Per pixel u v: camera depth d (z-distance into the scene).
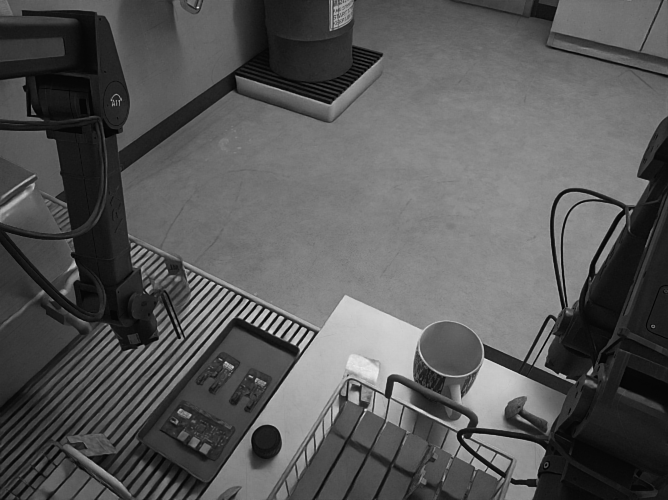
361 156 2.539
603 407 0.349
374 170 2.465
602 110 2.836
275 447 0.635
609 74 3.113
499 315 1.888
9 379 0.830
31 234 0.384
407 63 3.189
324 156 2.539
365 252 2.101
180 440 0.813
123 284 0.649
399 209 2.278
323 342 0.760
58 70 0.487
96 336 0.963
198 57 2.629
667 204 0.400
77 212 0.600
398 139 2.638
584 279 2.006
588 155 2.553
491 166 2.489
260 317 0.984
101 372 0.909
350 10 2.627
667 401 0.346
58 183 2.172
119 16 2.127
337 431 0.637
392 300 1.935
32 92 0.540
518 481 0.552
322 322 1.866
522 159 2.528
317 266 2.049
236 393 0.870
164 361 0.920
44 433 0.826
